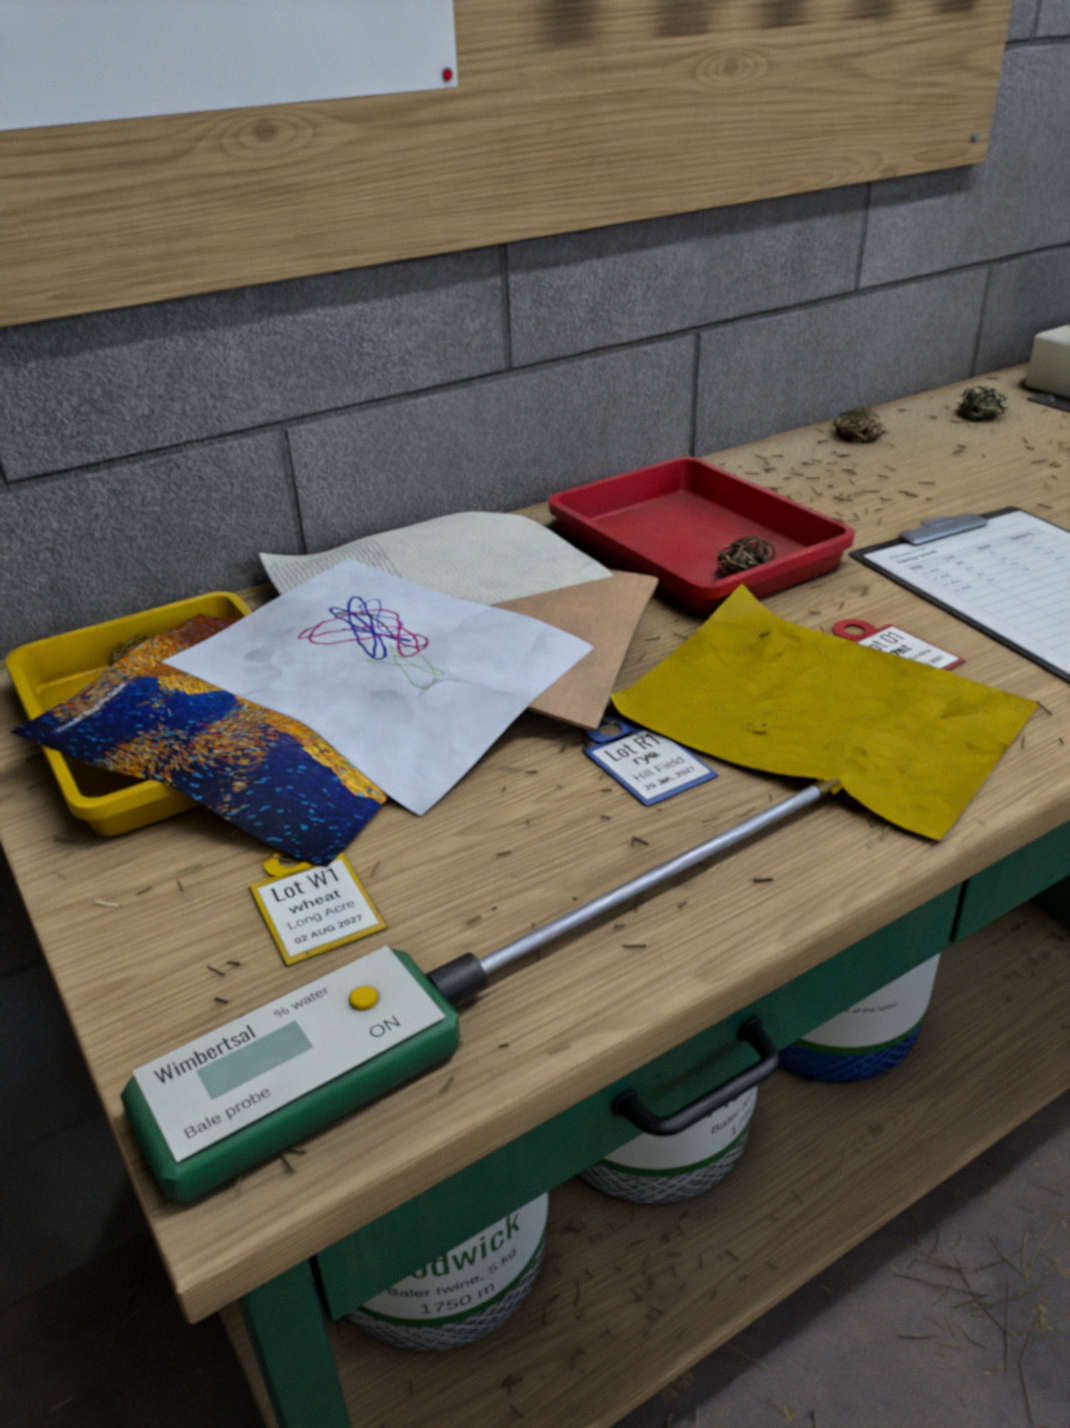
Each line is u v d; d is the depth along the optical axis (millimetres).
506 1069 625
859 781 818
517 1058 631
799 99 1194
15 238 861
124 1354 1341
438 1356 1145
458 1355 1145
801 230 1299
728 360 1329
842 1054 1358
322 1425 725
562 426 1242
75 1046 1265
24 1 798
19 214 855
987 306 1537
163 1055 641
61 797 843
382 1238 673
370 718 853
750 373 1357
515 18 992
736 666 959
